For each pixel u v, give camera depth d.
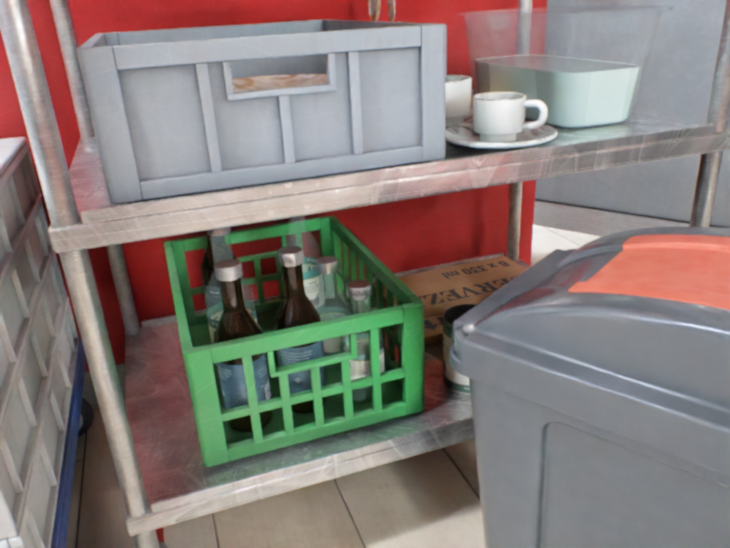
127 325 1.107
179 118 0.604
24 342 0.771
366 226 1.324
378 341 0.792
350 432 0.835
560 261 0.690
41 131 0.541
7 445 0.634
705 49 1.469
